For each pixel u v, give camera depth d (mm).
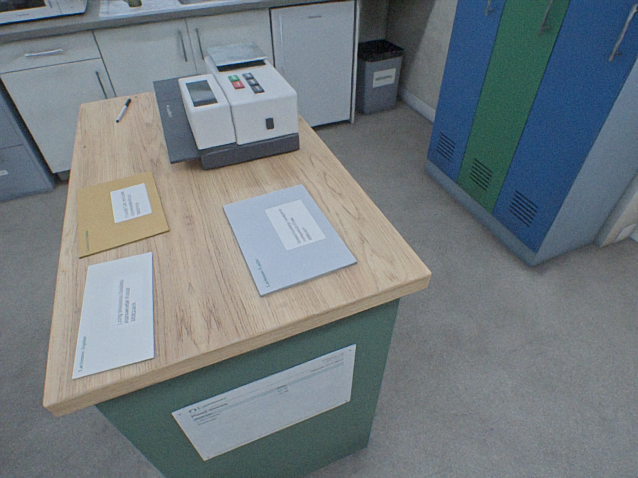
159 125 1055
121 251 697
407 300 1715
